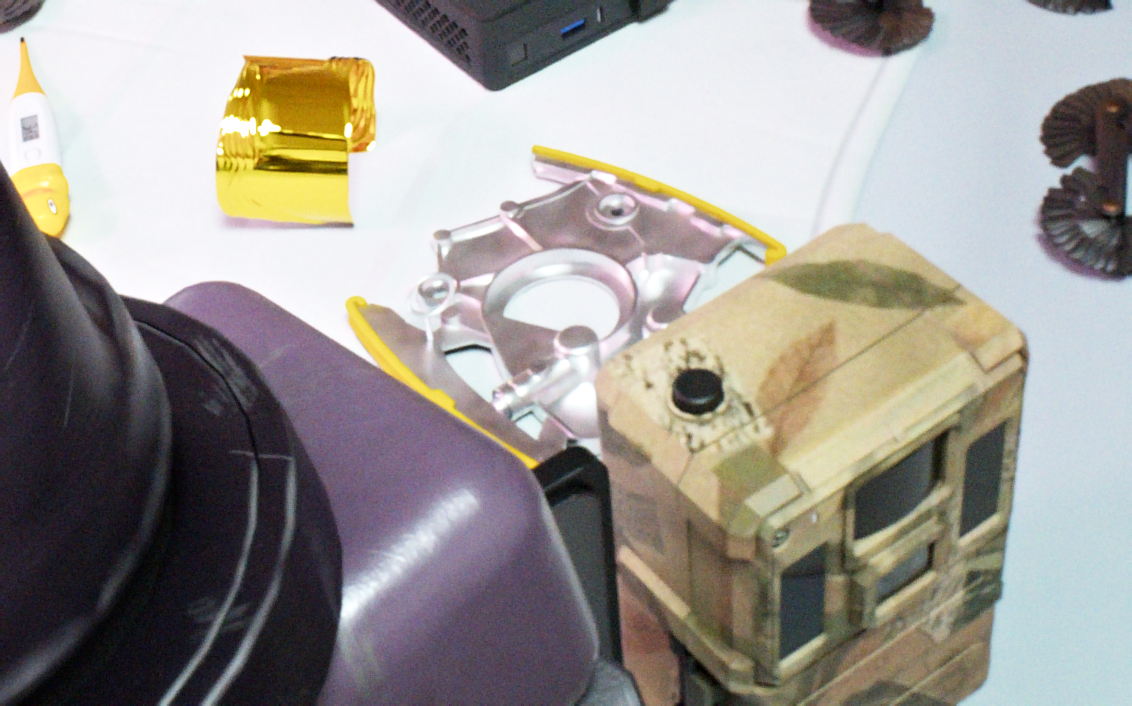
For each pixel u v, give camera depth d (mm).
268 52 893
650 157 791
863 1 818
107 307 169
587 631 192
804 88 806
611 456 524
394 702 177
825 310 517
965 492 513
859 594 501
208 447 177
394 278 765
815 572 493
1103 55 786
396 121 839
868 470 480
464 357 726
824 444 482
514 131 820
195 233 807
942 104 783
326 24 902
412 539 178
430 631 177
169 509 172
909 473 489
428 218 788
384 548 178
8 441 146
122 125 871
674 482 490
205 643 160
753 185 767
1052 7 813
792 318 517
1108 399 649
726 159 782
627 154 795
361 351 738
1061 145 748
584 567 498
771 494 473
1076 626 582
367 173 816
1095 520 611
